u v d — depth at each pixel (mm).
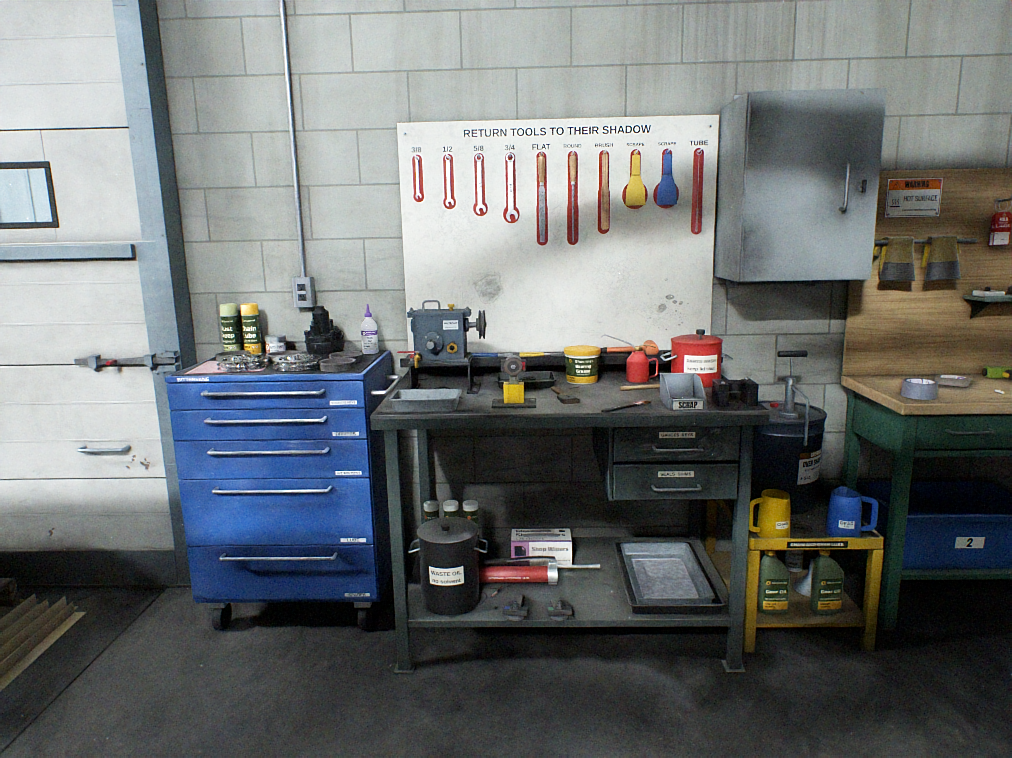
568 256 2661
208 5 2531
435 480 2882
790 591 2552
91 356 2647
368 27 2531
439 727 2039
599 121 2558
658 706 2109
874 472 2824
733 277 2426
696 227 2618
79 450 2714
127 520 2825
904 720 2028
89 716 2116
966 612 2577
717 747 1938
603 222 2576
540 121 2564
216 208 2679
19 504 2823
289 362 2336
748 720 2041
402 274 2711
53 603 2775
